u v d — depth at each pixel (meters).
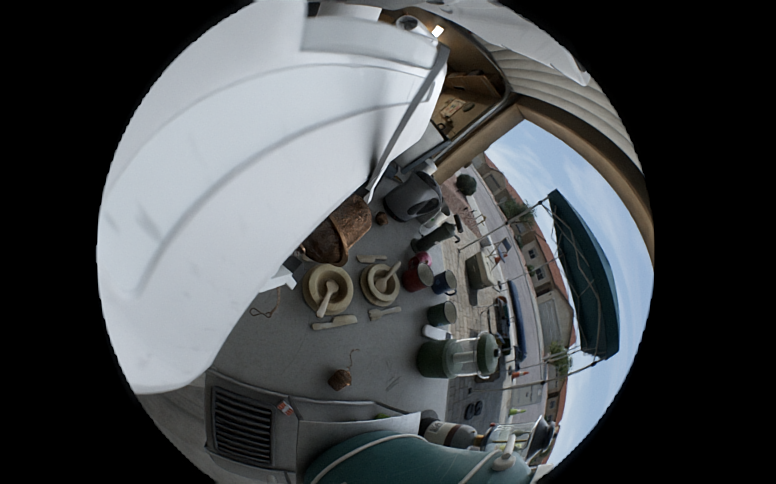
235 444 0.091
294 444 0.173
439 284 0.632
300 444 0.112
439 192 0.610
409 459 0.087
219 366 0.185
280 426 0.187
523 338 2.302
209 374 0.158
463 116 1.812
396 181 0.901
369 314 0.452
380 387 0.363
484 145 1.540
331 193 0.055
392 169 0.792
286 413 0.208
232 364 0.206
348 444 0.130
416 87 0.055
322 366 0.317
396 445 0.123
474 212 5.354
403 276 0.577
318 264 0.428
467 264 2.777
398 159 0.751
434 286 0.650
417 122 0.083
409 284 0.553
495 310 2.985
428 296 0.632
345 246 0.094
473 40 0.494
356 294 0.457
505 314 1.929
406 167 0.772
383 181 0.814
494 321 2.748
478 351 0.326
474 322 2.217
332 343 0.357
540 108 0.650
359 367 0.363
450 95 2.552
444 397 0.452
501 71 0.685
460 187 5.384
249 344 0.249
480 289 2.630
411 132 0.086
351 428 0.164
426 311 0.590
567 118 0.399
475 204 6.327
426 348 0.470
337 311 0.390
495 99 1.254
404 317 0.518
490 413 1.570
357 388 0.331
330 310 0.362
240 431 0.119
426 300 0.615
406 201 0.640
